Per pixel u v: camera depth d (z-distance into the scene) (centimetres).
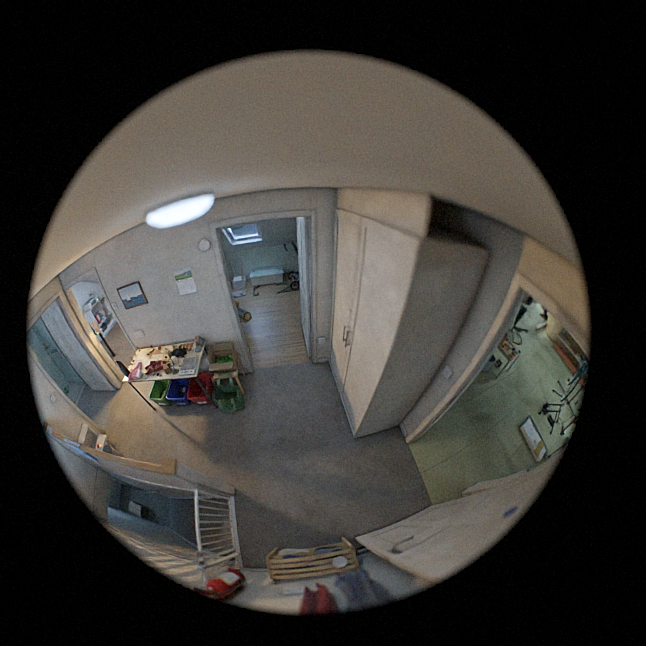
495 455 144.3
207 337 229.6
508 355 213.1
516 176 5.2
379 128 7.3
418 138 7.4
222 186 44.0
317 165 25.6
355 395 184.3
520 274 57.9
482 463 143.6
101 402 208.9
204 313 208.0
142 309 183.2
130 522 133.0
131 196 14.3
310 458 187.1
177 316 201.8
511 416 177.9
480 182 12.1
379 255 105.3
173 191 25.6
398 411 177.4
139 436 183.0
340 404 239.6
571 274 25.6
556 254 32.0
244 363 269.5
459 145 5.9
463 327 110.5
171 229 141.7
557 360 228.1
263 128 7.8
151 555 50.8
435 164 12.6
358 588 30.6
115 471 121.4
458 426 192.9
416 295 86.8
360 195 110.6
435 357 127.2
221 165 16.8
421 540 53.5
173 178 15.5
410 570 29.1
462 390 117.8
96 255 122.4
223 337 234.5
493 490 59.5
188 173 15.8
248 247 474.5
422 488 144.2
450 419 203.3
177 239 149.8
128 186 9.9
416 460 171.6
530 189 5.3
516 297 64.7
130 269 150.2
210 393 240.9
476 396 221.5
